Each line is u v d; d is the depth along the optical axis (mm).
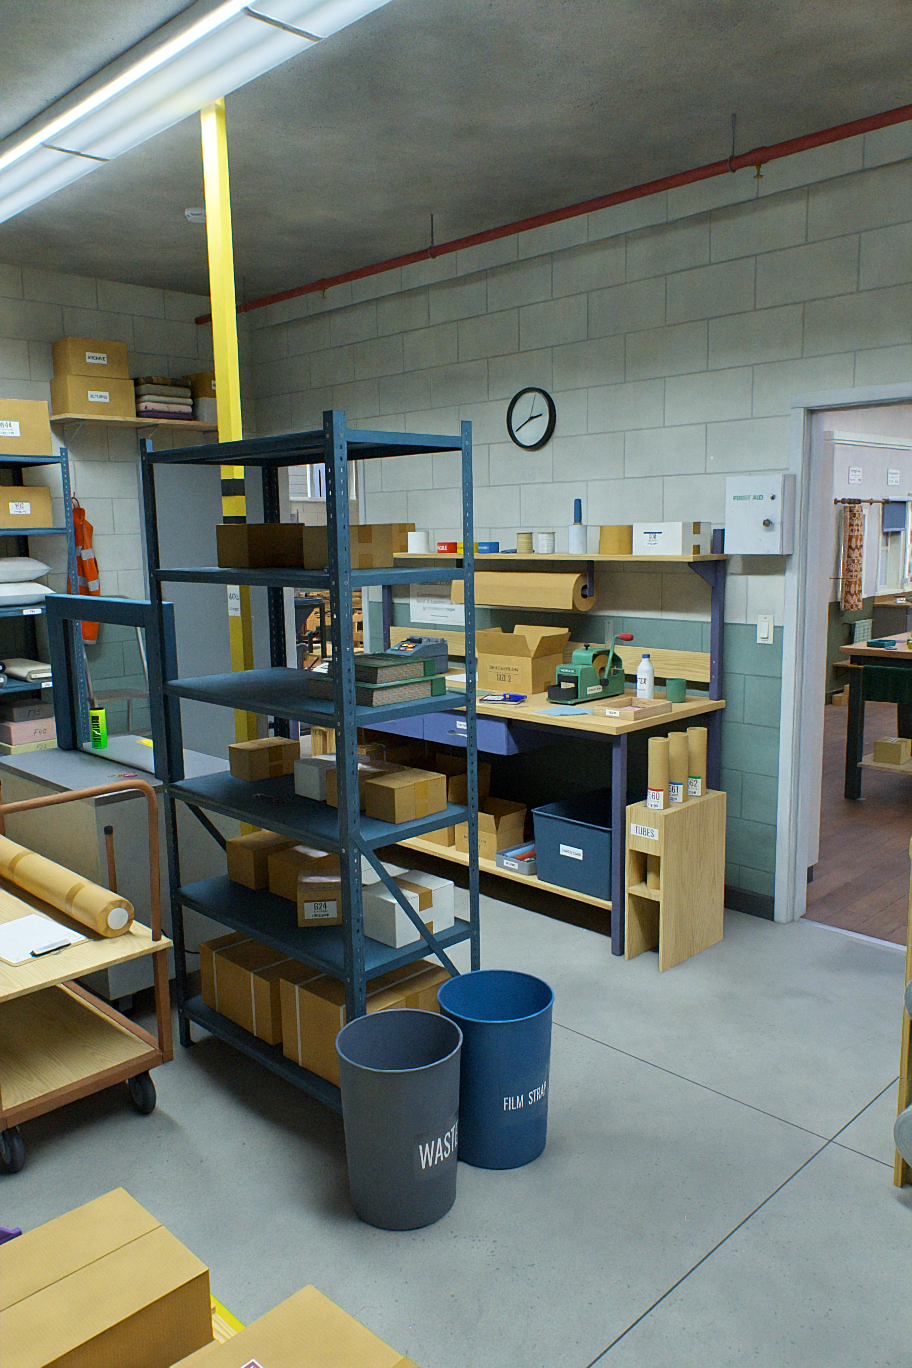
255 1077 3091
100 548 5764
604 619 4652
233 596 3407
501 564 5059
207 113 3166
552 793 5012
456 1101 2441
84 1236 1937
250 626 3418
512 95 3306
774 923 4192
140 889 3404
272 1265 2301
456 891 4629
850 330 3699
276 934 2848
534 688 4467
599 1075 3065
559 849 4134
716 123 3572
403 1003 2758
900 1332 2077
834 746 7419
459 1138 2659
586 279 4486
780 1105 2890
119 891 3351
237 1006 3116
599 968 3801
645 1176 2588
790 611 3988
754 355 3974
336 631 2443
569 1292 2203
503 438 4945
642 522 4439
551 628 4674
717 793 3930
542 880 4233
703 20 2835
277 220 4598
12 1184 2605
